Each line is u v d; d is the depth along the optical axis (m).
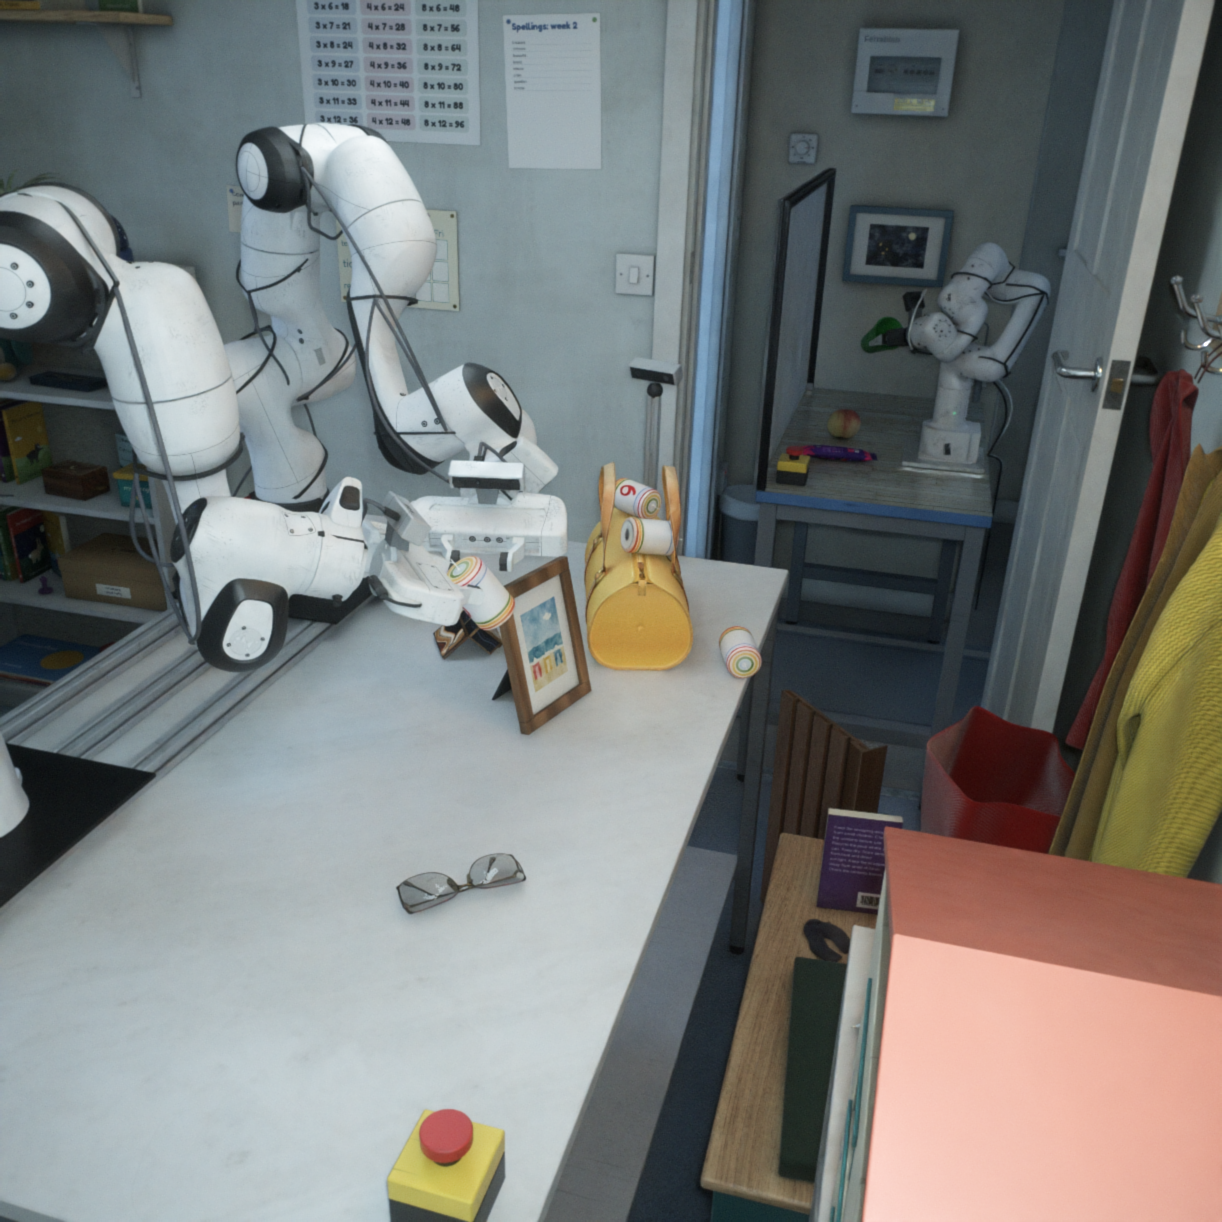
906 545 3.873
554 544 1.390
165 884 1.229
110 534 3.155
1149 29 1.692
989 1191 0.343
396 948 1.150
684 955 2.063
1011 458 4.713
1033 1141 0.351
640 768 1.460
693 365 2.640
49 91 2.736
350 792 1.394
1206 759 1.122
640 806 1.384
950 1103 0.360
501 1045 1.039
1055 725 2.250
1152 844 1.158
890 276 3.521
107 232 1.052
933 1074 0.366
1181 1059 0.362
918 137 3.366
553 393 2.711
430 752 1.481
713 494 3.718
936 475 2.786
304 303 1.671
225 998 1.082
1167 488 1.301
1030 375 4.563
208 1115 0.961
